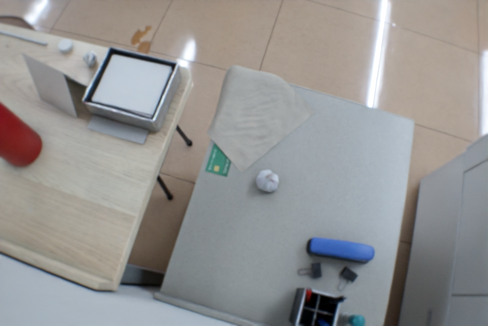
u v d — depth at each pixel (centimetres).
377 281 80.3
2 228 60.5
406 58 193.0
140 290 80.8
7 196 62.6
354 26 198.4
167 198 160.2
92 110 66.9
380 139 92.4
